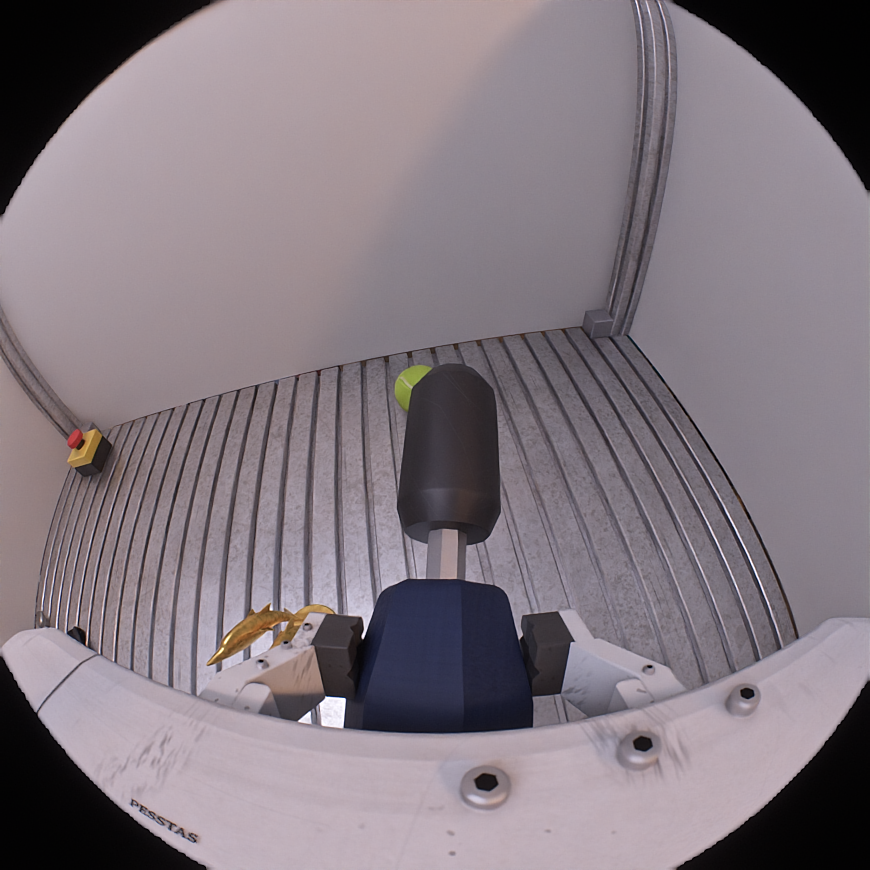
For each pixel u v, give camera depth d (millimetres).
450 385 118
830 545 210
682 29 136
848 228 121
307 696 68
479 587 85
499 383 518
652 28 164
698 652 268
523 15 200
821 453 227
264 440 495
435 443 106
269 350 523
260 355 526
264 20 158
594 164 368
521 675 73
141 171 257
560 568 357
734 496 365
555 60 252
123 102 161
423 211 403
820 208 147
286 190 345
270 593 349
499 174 375
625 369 519
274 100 254
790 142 134
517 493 406
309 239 403
